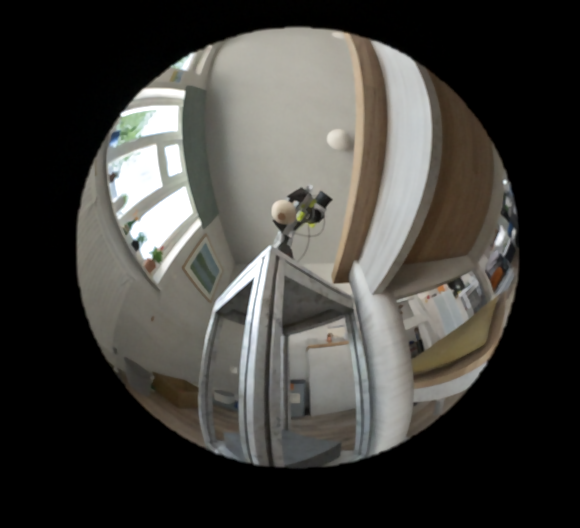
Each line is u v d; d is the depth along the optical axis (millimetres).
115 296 186
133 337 247
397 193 107
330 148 1286
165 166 736
